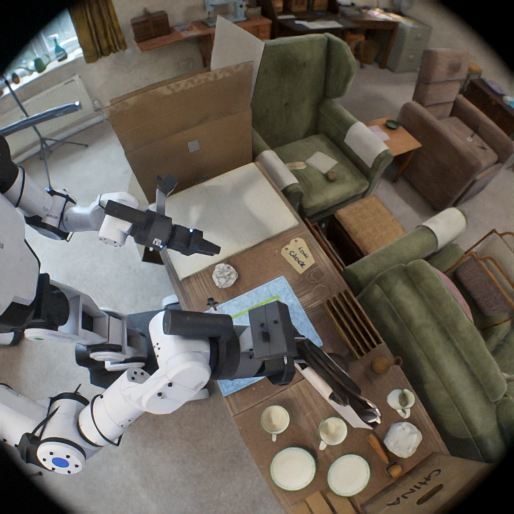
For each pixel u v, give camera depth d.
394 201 2.071
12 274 0.426
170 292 1.730
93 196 2.091
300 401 0.797
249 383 0.818
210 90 0.856
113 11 1.609
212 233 1.035
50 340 0.662
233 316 0.914
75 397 0.396
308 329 0.895
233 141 1.135
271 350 0.323
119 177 2.178
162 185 0.635
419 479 0.596
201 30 1.983
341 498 0.650
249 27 2.070
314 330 0.893
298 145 1.698
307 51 1.347
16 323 0.472
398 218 1.998
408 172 2.066
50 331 0.638
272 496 1.211
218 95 0.893
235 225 1.051
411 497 0.535
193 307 0.930
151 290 1.735
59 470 0.301
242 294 0.952
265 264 1.003
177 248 0.671
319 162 1.620
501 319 1.189
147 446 1.317
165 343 0.356
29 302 0.494
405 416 0.701
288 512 0.643
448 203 1.850
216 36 1.056
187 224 1.053
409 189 2.134
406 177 2.195
